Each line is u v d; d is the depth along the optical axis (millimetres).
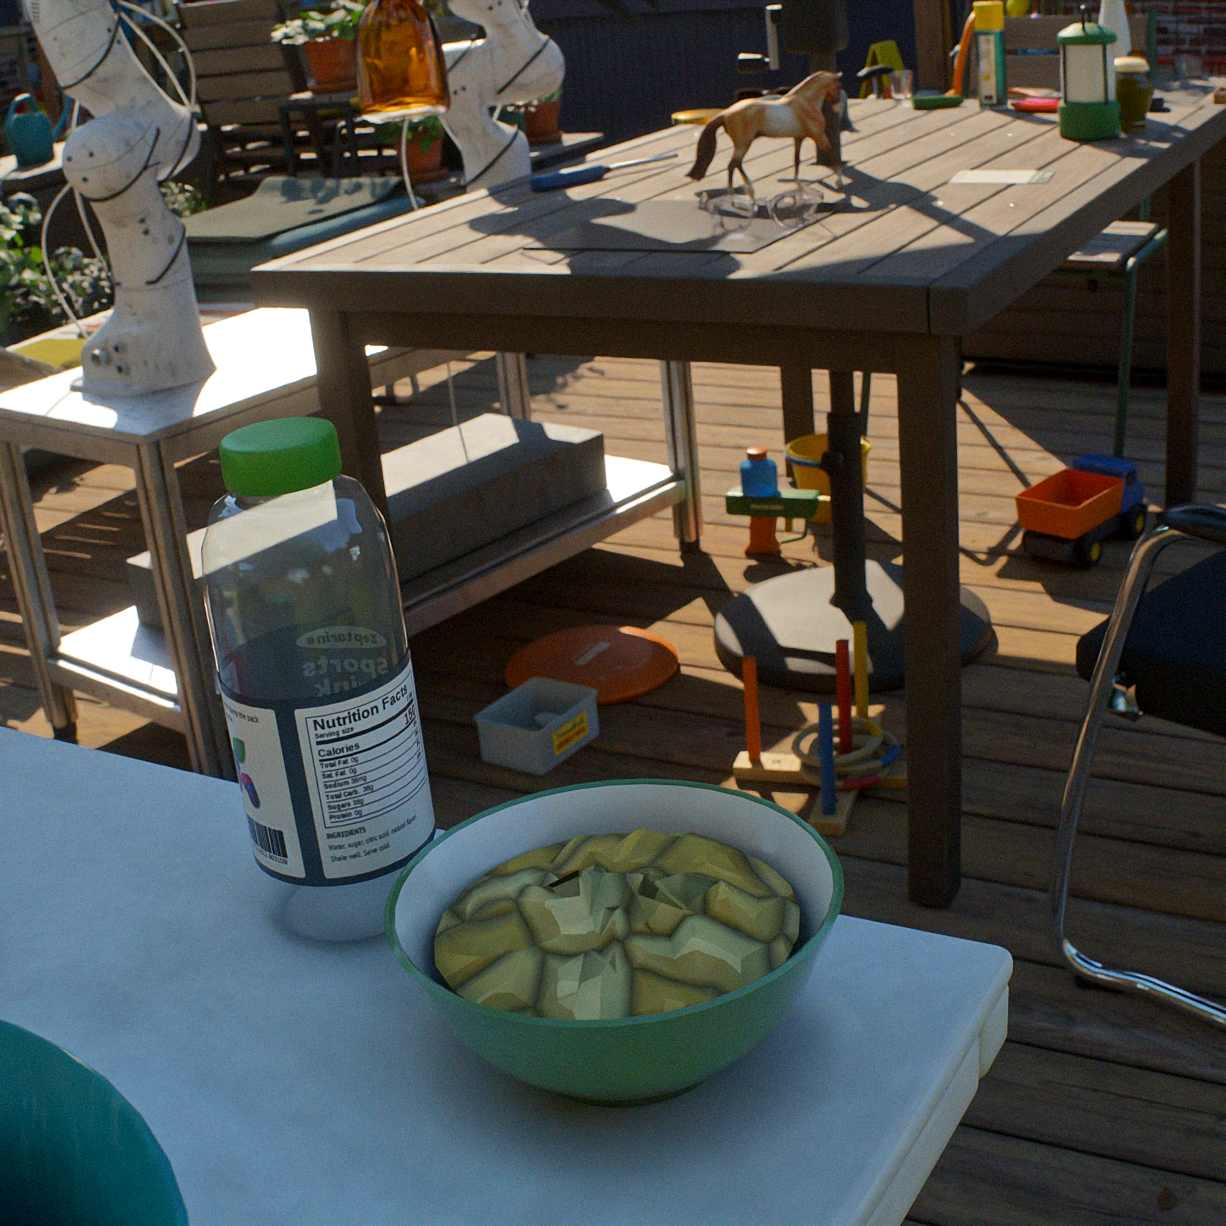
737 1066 581
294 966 663
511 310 1897
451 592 2663
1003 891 1995
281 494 615
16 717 2723
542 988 545
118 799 807
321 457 619
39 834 781
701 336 1856
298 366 2411
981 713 2422
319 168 5228
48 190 5004
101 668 2496
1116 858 2033
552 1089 542
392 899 580
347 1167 549
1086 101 2455
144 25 8715
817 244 1877
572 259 1917
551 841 640
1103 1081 1654
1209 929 1870
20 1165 438
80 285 4696
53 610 2569
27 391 2463
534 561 2791
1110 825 2103
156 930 696
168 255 2332
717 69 6674
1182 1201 1478
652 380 4219
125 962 675
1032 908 1955
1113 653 1603
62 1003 650
